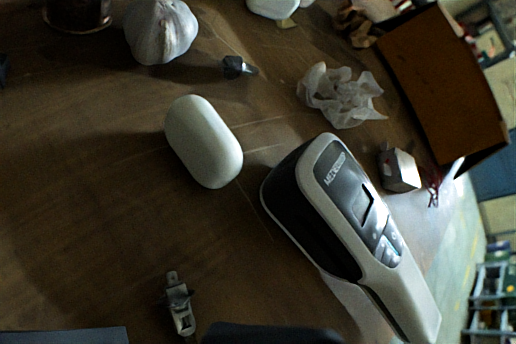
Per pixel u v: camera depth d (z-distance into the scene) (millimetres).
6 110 116
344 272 184
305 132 232
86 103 142
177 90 174
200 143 135
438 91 330
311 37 271
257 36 224
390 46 340
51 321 121
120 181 149
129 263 147
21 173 120
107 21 148
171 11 128
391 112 339
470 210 2985
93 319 133
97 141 144
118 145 150
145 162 158
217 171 142
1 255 111
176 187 166
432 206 362
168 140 156
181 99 130
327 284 219
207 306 166
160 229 158
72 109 137
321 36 284
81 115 140
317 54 269
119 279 143
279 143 213
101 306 136
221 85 193
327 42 287
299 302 202
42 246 124
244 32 216
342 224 155
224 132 134
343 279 191
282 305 194
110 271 141
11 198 117
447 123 343
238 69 183
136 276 148
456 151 353
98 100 146
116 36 154
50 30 130
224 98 193
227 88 196
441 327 2014
